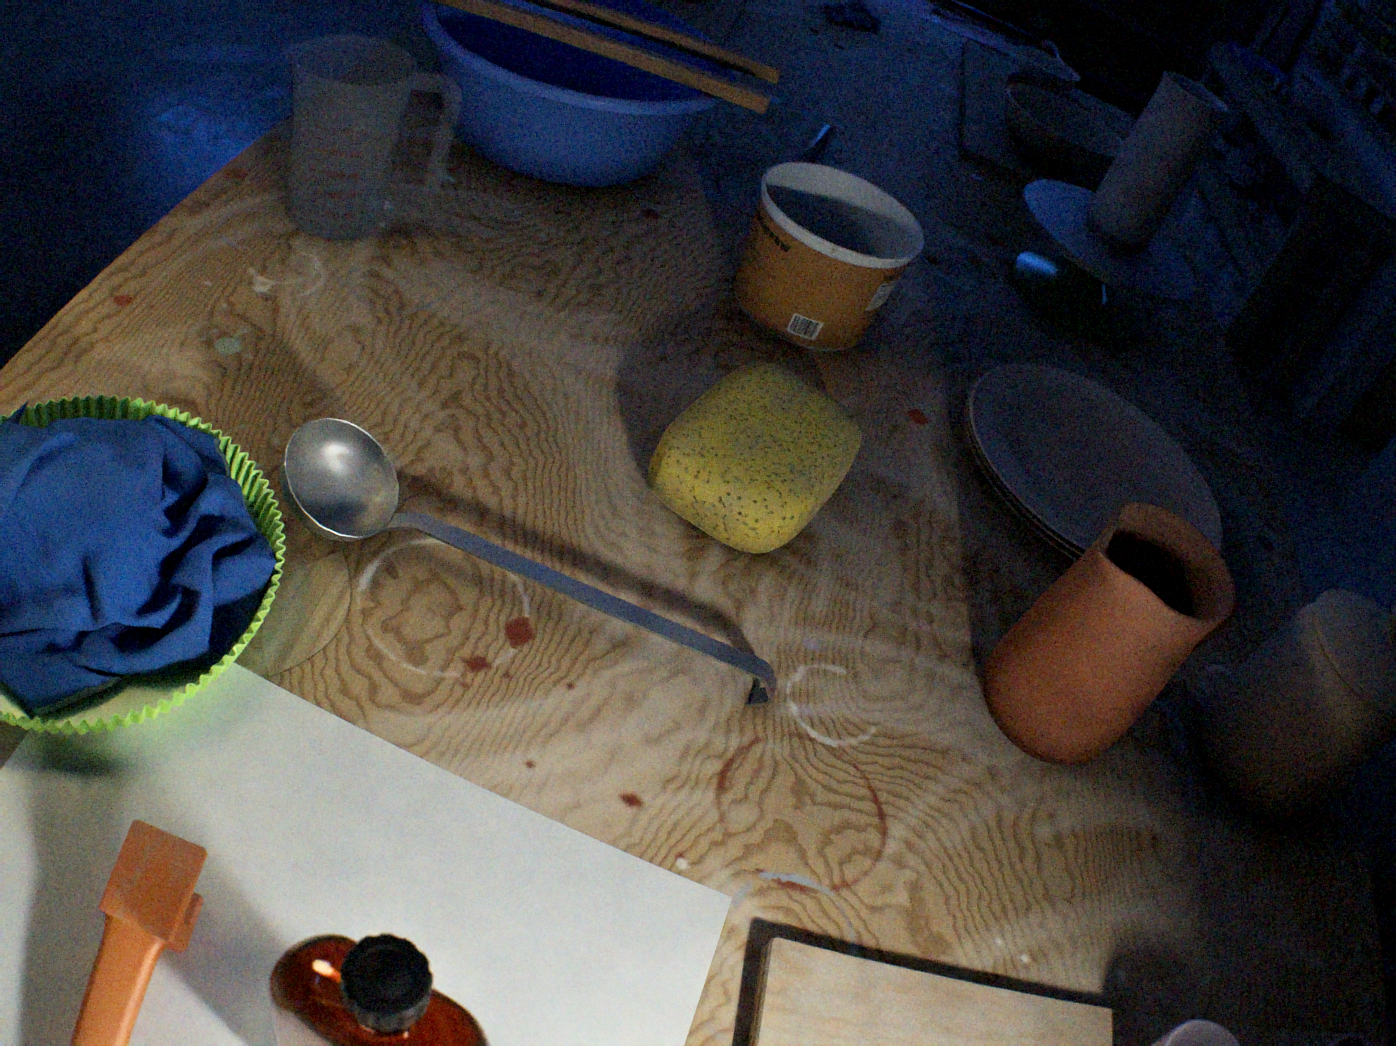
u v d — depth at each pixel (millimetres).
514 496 794
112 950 443
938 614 847
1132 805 766
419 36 1305
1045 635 731
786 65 1604
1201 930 699
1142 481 1044
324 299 883
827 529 876
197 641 595
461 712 653
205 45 2963
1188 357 1337
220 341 809
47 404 673
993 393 1035
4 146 2329
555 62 1280
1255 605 998
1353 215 3022
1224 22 4960
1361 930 737
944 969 625
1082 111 1658
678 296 1046
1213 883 733
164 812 539
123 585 588
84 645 581
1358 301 3227
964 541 920
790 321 1030
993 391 1038
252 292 861
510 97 1025
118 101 2614
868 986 586
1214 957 684
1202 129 1106
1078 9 5570
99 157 2409
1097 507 985
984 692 800
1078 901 690
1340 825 817
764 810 672
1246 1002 661
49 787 520
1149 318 1378
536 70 1278
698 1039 551
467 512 769
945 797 721
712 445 819
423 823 592
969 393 1030
